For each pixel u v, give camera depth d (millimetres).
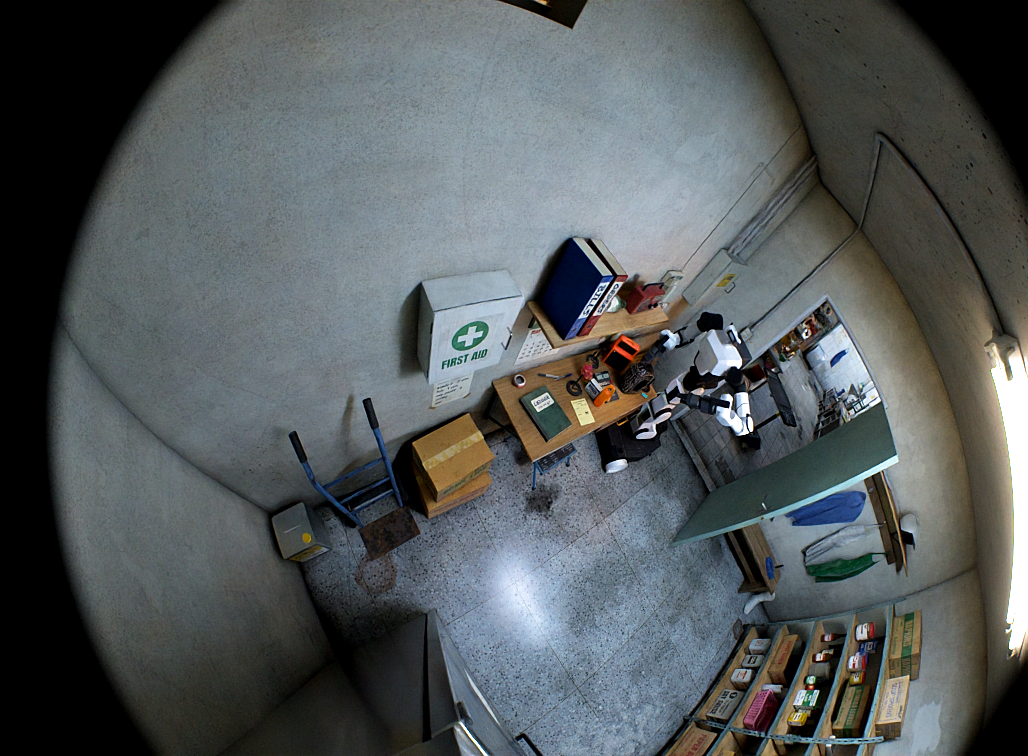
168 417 381
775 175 1100
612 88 498
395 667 606
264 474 937
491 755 270
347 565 1495
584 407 1779
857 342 1530
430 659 575
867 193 656
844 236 1344
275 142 240
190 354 366
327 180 379
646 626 2132
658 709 1819
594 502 2439
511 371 1634
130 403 226
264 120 190
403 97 333
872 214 810
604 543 2316
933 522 1094
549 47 356
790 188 1237
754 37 351
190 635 258
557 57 384
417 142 434
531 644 1761
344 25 145
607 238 1066
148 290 175
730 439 3672
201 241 244
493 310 883
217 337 416
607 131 622
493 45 315
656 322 1509
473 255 811
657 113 607
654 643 2088
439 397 1414
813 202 1432
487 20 261
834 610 1981
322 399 888
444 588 1709
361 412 1111
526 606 1870
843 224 1313
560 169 685
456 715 283
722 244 1595
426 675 506
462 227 701
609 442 2531
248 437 727
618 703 1753
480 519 2008
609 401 1867
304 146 289
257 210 310
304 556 1256
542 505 2245
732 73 493
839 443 1621
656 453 2965
